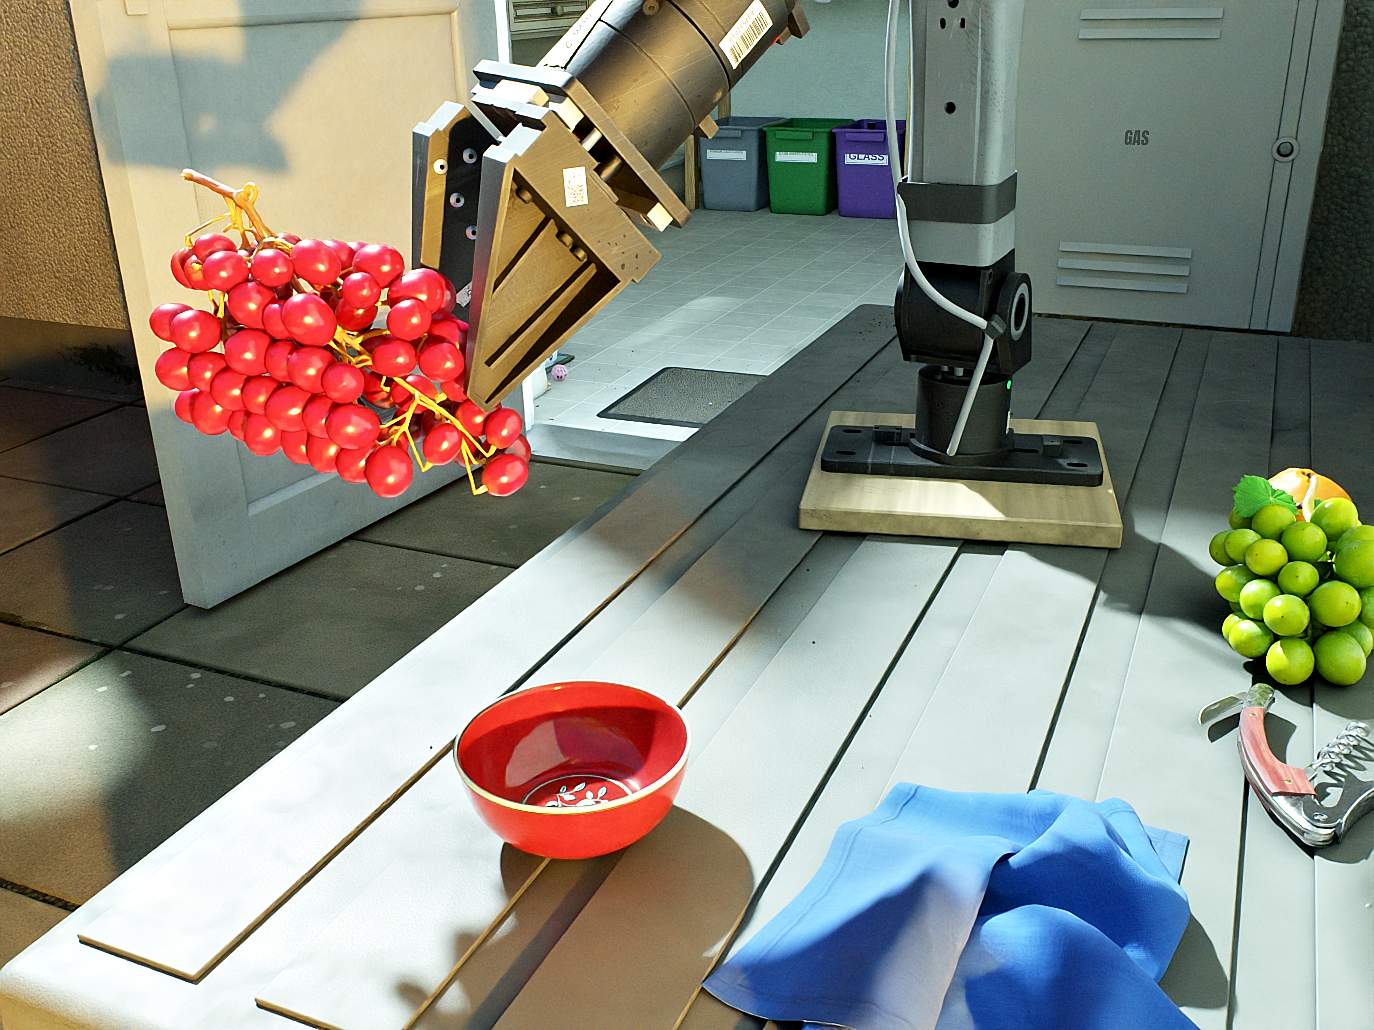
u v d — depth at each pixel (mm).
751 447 1001
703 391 3005
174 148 1795
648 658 695
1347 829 540
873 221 5022
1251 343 1242
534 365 490
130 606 2046
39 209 3014
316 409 482
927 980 440
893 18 767
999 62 759
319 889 529
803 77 5396
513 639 719
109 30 1677
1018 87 1827
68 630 1975
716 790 582
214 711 1743
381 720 643
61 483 2560
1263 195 1750
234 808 582
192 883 530
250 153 1931
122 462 2665
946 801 555
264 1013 466
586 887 526
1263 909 505
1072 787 583
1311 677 667
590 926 500
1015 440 922
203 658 1881
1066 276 1894
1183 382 1141
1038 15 1782
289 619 1990
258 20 1889
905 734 626
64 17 2777
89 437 2819
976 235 801
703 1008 463
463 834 556
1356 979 465
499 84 498
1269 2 1666
